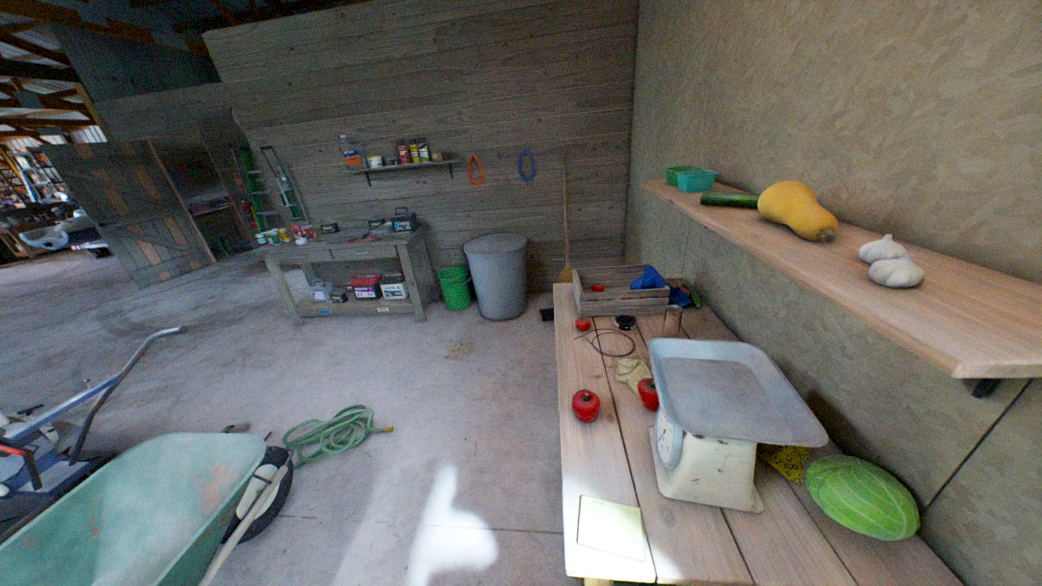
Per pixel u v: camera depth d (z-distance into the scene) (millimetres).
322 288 3172
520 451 1720
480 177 2898
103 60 4655
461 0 2341
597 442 873
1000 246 498
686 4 1523
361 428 1974
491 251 2645
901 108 627
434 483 1608
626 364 1087
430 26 2430
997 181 498
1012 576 502
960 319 404
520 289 2862
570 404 1001
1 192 9965
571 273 2944
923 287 477
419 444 1826
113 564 1136
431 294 3255
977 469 539
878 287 489
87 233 5773
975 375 348
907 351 637
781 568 598
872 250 549
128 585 1086
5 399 2632
